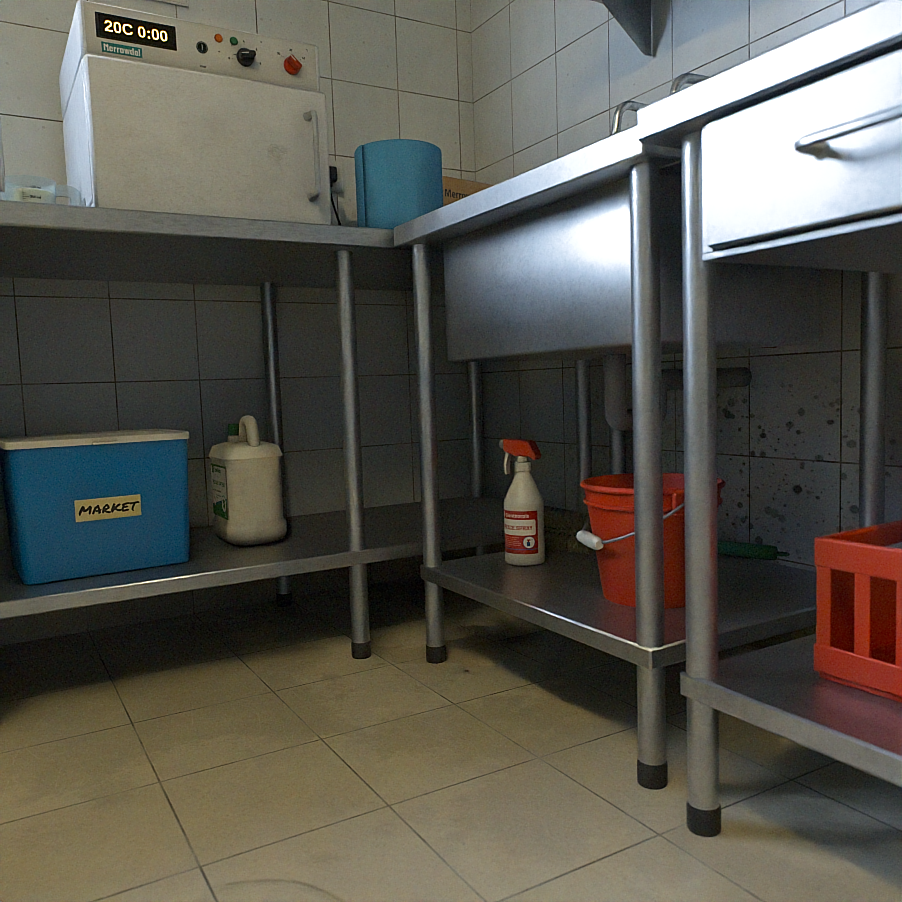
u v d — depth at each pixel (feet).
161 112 4.963
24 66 5.990
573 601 4.385
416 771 3.895
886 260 3.153
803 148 2.395
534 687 4.916
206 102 5.092
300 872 3.114
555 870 3.069
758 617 3.982
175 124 5.007
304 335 7.186
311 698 4.866
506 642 5.791
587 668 5.211
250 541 5.725
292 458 7.196
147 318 6.518
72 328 6.248
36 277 6.033
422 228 4.922
